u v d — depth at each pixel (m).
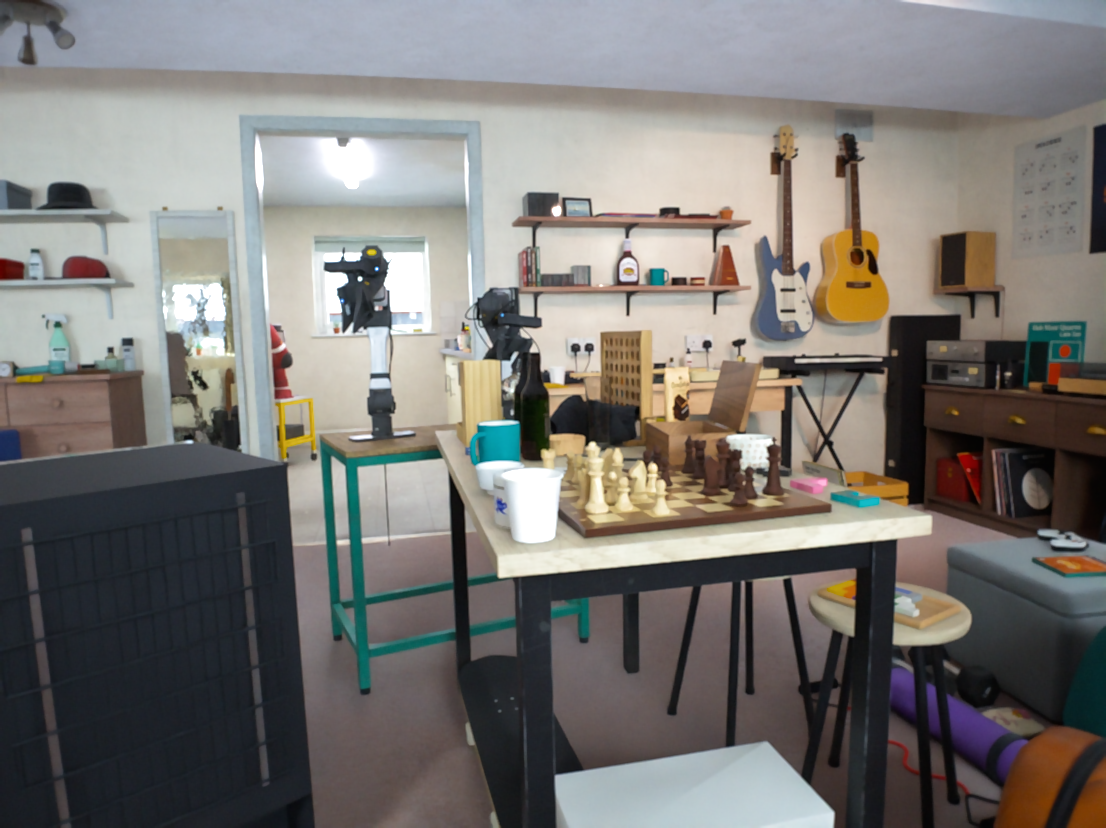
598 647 2.334
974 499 3.772
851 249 3.845
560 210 3.645
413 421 7.234
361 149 4.862
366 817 1.511
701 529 0.939
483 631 2.196
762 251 3.769
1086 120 3.315
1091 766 0.891
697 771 1.191
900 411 4.011
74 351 3.227
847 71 2.877
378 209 6.947
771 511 0.979
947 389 3.722
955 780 1.484
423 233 7.063
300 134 3.394
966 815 1.454
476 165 3.517
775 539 0.926
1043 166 3.560
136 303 3.264
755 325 3.824
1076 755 0.919
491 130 3.530
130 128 3.181
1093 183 3.300
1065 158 3.435
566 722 1.879
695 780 1.167
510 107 3.538
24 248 3.137
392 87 3.408
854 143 3.856
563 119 3.600
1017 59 2.738
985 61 2.762
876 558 0.998
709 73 2.887
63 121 3.118
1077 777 0.884
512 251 3.615
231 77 3.250
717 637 2.385
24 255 3.140
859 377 3.884
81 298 3.210
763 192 3.874
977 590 2.027
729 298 3.895
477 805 1.546
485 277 3.599
